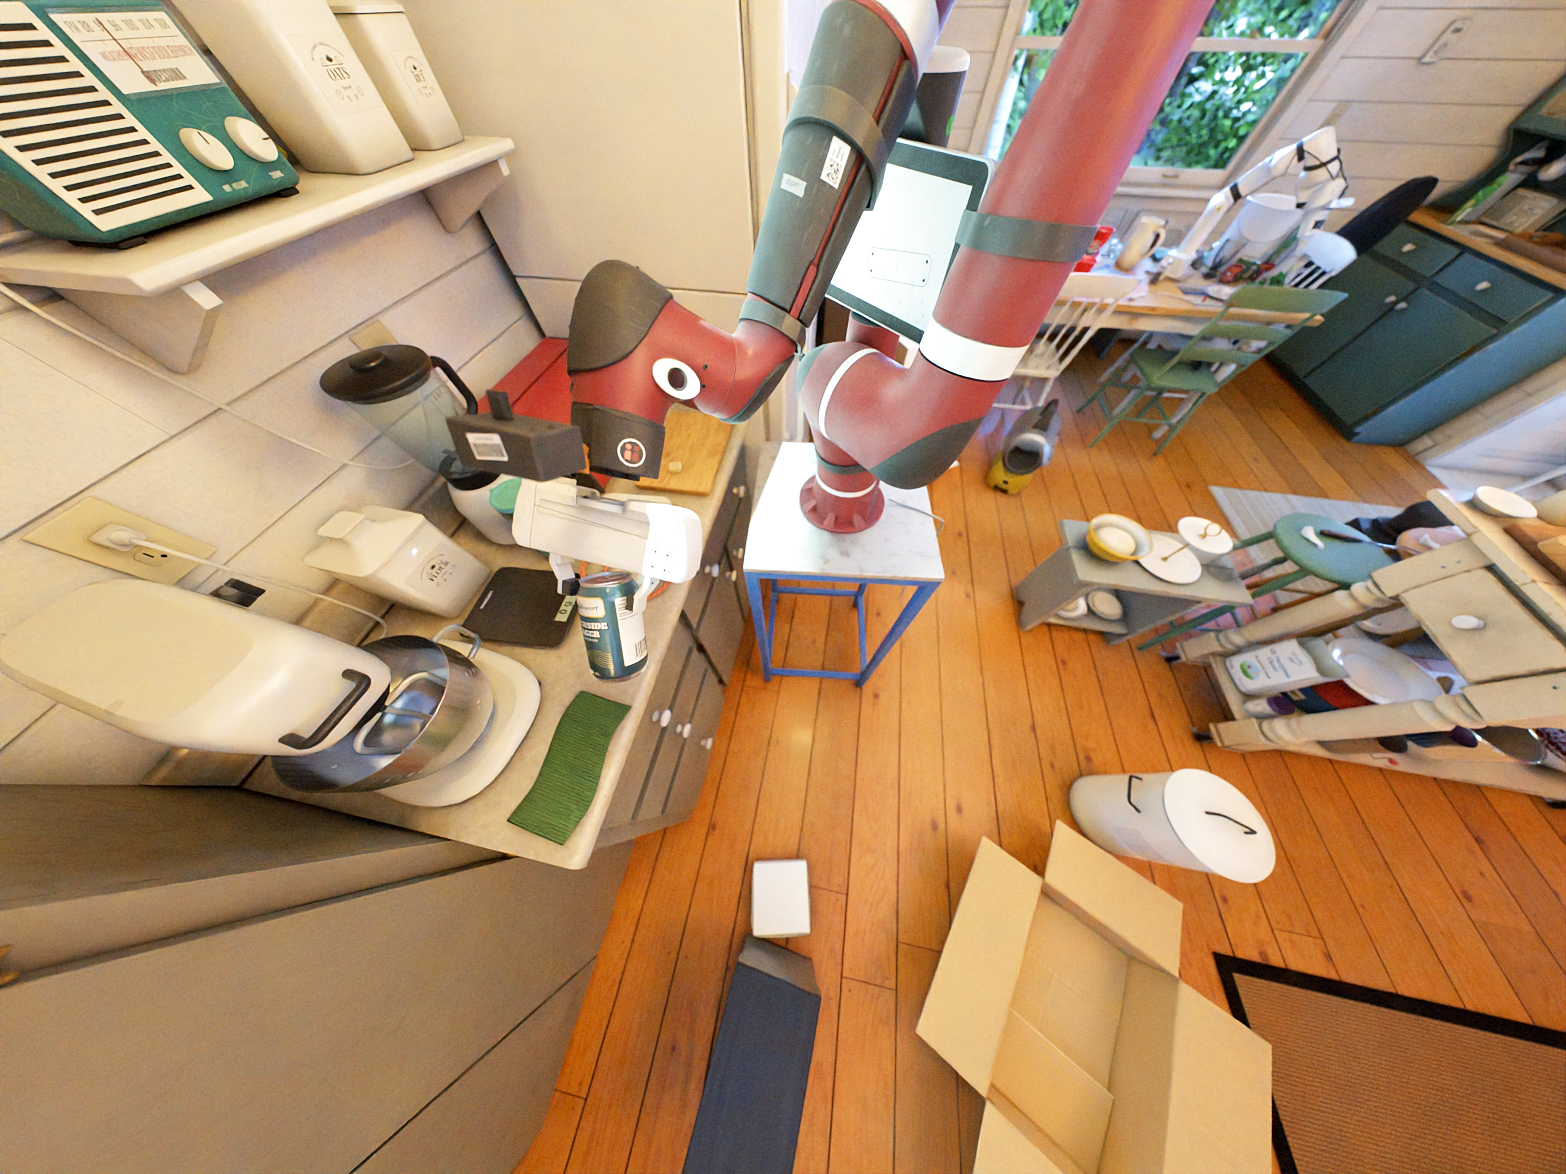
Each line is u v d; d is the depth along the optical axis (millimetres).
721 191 693
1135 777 1093
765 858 1250
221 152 401
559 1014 898
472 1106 650
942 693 1544
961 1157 928
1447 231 2077
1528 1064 1005
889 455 458
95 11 334
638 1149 935
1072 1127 940
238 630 345
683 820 1178
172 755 520
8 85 305
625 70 591
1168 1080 884
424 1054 536
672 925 1160
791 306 350
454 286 796
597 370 301
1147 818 1040
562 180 721
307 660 353
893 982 1093
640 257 808
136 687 316
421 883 491
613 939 1143
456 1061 598
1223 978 1093
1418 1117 958
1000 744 1439
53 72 320
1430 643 1656
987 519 2055
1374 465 2291
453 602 718
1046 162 255
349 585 682
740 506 1214
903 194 389
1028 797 1344
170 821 411
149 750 508
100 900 267
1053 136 247
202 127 395
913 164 367
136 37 354
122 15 346
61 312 409
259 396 555
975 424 412
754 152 650
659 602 751
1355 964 1113
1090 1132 934
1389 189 2243
